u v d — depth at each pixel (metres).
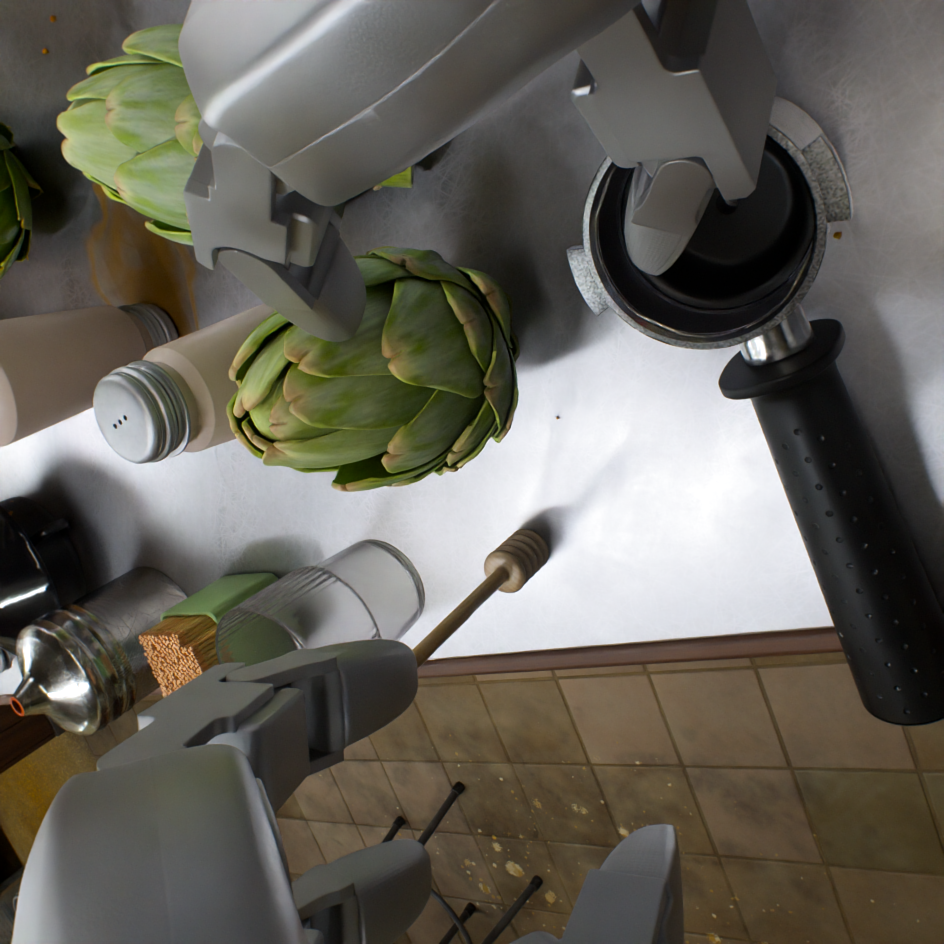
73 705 0.484
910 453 0.279
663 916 0.144
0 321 0.382
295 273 0.210
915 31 0.238
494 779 1.838
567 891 1.844
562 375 0.338
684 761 1.543
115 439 0.327
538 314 0.333
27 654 0.491
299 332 0.244
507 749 1.781
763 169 0.238
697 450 0.319
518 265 0.330
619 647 0.374
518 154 0.314
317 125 0.132
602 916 0.140
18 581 0.554
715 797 1.536
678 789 1.575
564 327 0.330
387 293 0.269
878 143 0.252
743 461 0.311
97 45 0.407
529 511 0.371
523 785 1.796
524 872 1.898
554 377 0.340
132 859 0.113
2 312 0.534
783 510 0.309
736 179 0.164
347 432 0.251
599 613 0.371
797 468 0.257
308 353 0.240
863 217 0.262
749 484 0.313
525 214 0.321
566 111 0.298
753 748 1.453
